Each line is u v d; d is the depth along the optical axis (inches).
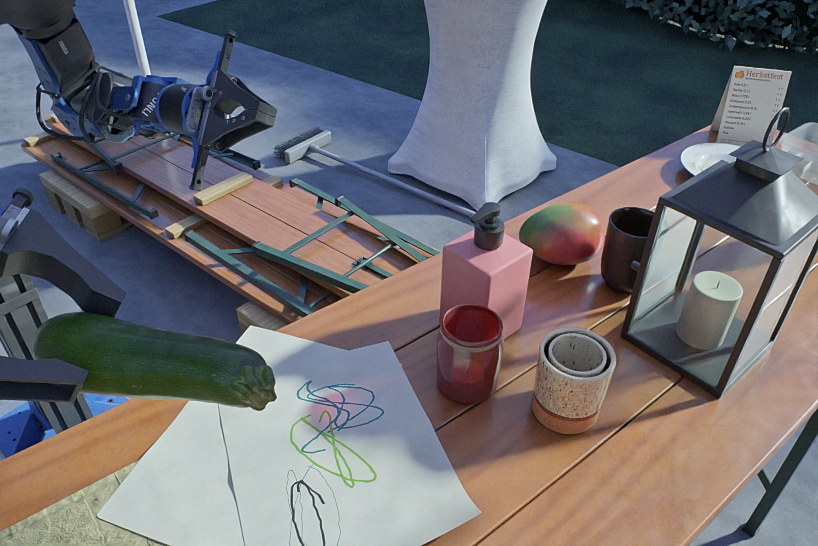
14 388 14.27
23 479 25.10
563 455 26.25
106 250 89.62
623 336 31.68
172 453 26.14
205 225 82.47
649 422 27.60
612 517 23.97
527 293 34.62
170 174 87.87
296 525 23.66
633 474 25.49
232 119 25.71
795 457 48.75
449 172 98.14
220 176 87.39
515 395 28.85
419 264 36.67
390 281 35.42
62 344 15.08
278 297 69.11
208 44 161.48
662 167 46.14
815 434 46.62
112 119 31.20
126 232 93.24
